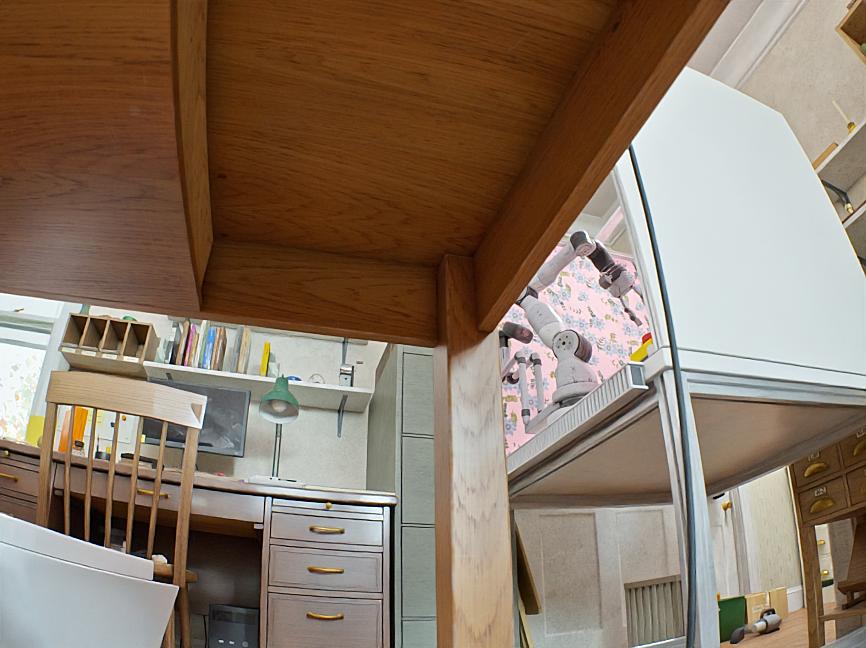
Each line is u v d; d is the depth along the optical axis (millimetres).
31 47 244
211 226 549
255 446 2275
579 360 1186
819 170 1601
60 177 354
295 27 368
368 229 596
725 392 789
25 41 238
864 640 645
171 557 1877
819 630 1134
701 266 889
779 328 884
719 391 786
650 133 1053
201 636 1816
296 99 434
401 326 611
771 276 951
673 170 1009
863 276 1115
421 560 1617
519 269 497
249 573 1951
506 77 421
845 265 1099
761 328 866
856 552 1243
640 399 843
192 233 462
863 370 927
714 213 984
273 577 1418
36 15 224
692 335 801
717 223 970
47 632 572
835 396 891
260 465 2243
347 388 2277
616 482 1432
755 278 928
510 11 363
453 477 511
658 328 795
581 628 2084
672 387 761
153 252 453
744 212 1028
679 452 718
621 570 2255
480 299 596
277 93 426
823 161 1588
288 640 1342
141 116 317
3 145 311
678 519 692
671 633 1645
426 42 389
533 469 1198
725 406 937
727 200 1026
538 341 1822
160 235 433
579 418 942
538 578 2147
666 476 1417
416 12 364
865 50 1270
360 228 594
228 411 2079
